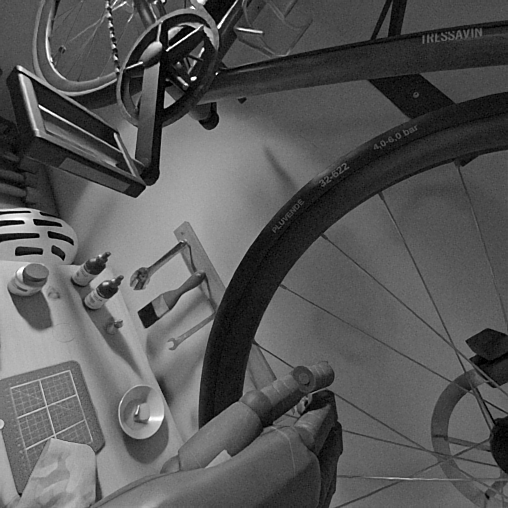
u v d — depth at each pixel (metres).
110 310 0.591
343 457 0.440
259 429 0.109
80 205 0.798
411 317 0.430
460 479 0.168
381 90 0.489
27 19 0.782
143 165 0.238
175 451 0.506
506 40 0.194
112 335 0.554
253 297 0.258
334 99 0.528
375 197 0.475
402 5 0.411
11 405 0.337
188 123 0.670
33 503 0.273
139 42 0.317
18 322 0.412
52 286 0.504
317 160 0.526
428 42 0.215
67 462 0.321
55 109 0.184
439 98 0.448
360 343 0.454
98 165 0.168
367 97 0.503
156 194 0.680
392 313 0.441
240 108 0.614
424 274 0.430
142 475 0.426
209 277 0.565
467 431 0.380
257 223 0.559
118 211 0.727
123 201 0.724
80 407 0.411
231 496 0.081
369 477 0.196
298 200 0.247
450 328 0.407
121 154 0.213
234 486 0.083
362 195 0.233
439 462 0.211
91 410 0.422
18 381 0.361
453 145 0.206
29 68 0.894
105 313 0.574
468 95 0.436
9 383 0.350
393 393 0.425
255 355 0.504
